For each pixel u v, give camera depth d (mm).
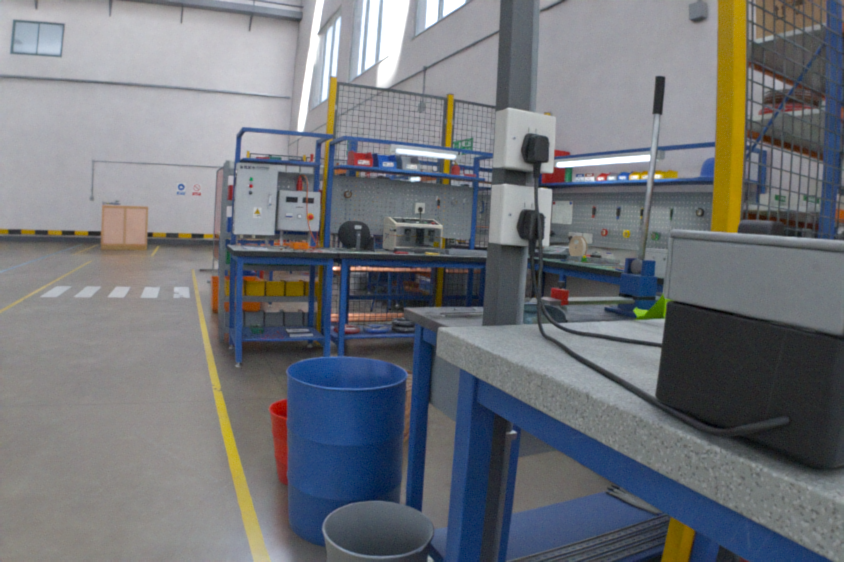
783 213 1907
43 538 1502
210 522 1750
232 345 4213
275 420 2057
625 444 444
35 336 3981
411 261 4202
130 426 2483
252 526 1760
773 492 316
